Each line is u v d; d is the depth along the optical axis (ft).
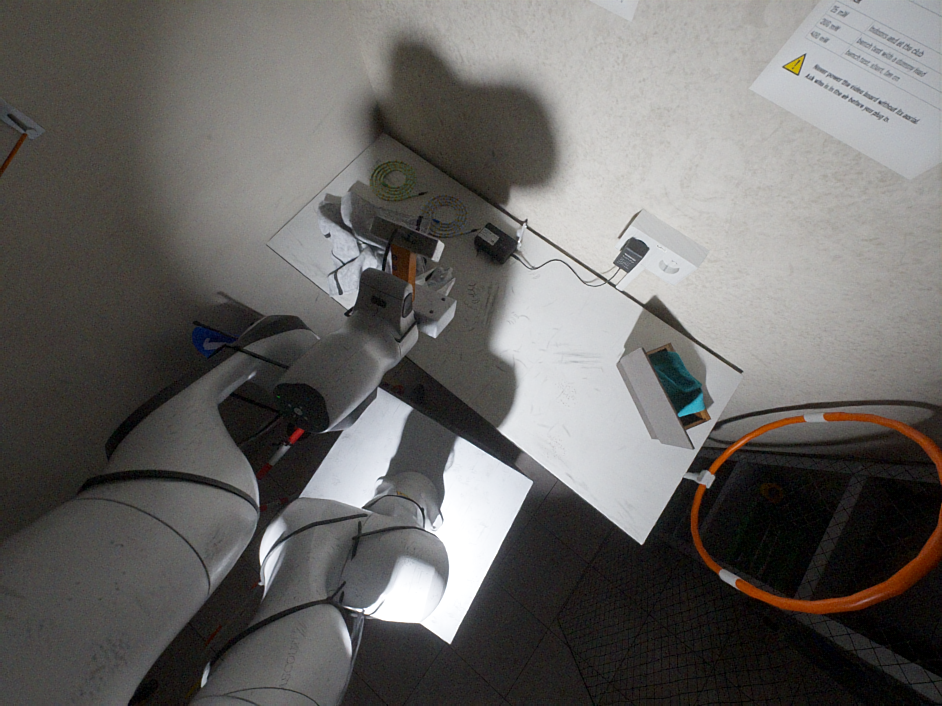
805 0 1.053
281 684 0.846
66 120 1.616
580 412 2.530
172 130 1.959
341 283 2.724
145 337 2.597
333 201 2.973
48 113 1.560
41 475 2.609
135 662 0.568
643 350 2.053
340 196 2.986
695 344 2.662
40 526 0.583
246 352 1.180
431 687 4.272
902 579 1.404
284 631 0.955
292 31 2.134
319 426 1.137
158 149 1.961
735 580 2.019
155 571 0.606
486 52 1.901
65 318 2.105
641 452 2.461
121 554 0.583
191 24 1.755
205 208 2.369
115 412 2.787
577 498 4.822
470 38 1.896
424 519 2.019
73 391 2.415
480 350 2.645
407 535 1.408
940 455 1.570
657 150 1.719
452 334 2.677
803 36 1.112
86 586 0.534
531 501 4.810
